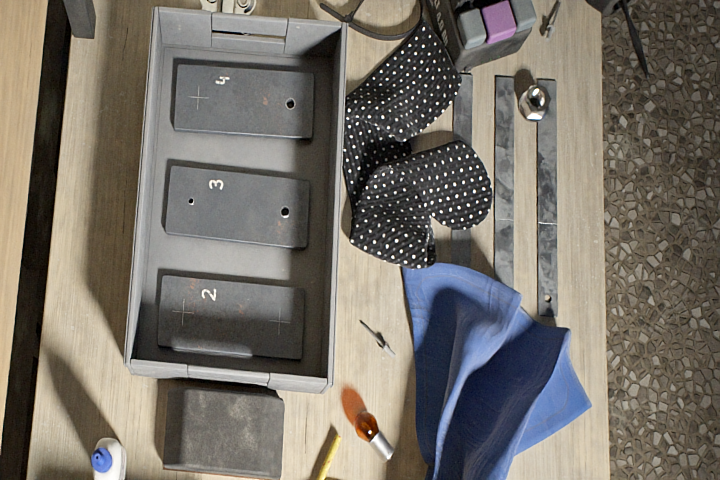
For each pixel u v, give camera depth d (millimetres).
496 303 708
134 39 786
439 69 762
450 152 747
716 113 1683
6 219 479
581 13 785
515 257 744
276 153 751
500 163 758
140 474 713
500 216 749
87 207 757
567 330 712
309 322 723
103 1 793
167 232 733
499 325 699
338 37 738
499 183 755
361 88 767
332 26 721
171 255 735
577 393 720
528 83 774
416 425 709
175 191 740
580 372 725
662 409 1579
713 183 1657
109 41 786
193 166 750
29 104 516
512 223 748
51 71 1013
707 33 1714
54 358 732
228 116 752
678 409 1579
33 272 1022
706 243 1636
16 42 479
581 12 786
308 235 737
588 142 763
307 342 720
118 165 764
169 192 739
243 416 685
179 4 792
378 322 735
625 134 1678
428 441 704
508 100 769
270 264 733
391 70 773
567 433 716
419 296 735
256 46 762
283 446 716
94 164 764
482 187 751
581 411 718
